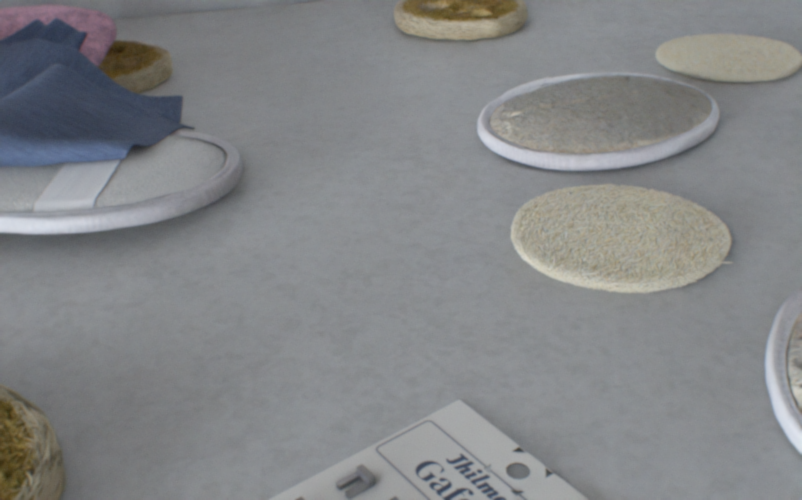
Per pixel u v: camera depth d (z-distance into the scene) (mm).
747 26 633
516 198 409
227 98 539
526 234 369
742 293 333
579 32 634
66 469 264
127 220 375
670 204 386
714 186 413
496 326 320
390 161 450
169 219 402
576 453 262
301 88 551
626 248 354
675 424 272
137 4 715
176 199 384
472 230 384
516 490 249
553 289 340
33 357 313
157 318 332
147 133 451
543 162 430
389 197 414
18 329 329
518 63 578
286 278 354
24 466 246
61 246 384
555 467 257
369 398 287
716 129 471
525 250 359
